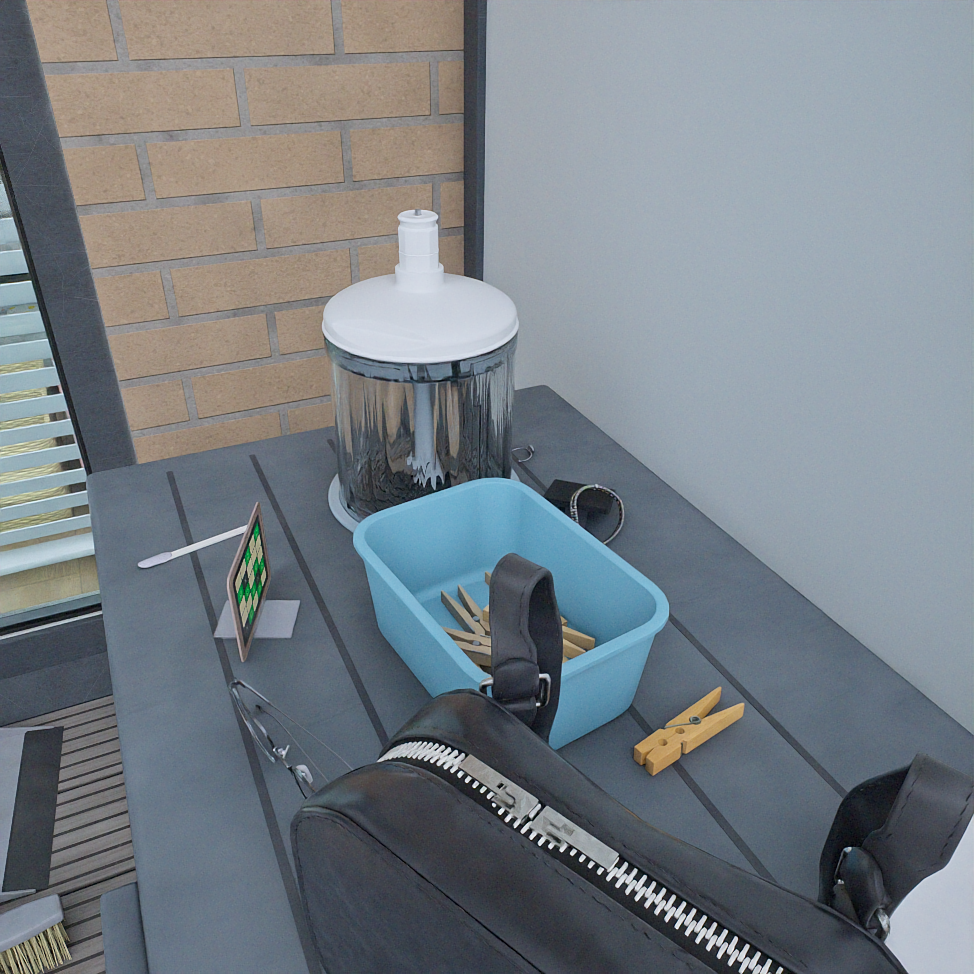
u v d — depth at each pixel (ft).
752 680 1.688
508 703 1.084
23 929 2.685
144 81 2.697
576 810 0.901
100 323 3.191
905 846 0.792
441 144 3.211
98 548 2.043
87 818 3.256
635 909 0.805
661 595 1.527
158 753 1.517
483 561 1.938
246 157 2.939
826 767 1.508
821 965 0.764
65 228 2.983
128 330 3.058
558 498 2.063
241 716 1.591
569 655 1.670
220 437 3.420
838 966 0.764
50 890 3.004
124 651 1.737
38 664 3.801
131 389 3.169
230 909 1.271
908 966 1.080
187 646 1.752
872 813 0.864
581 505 2.036
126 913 1.331
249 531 1.743
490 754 0.961
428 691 1.623
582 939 0.768
